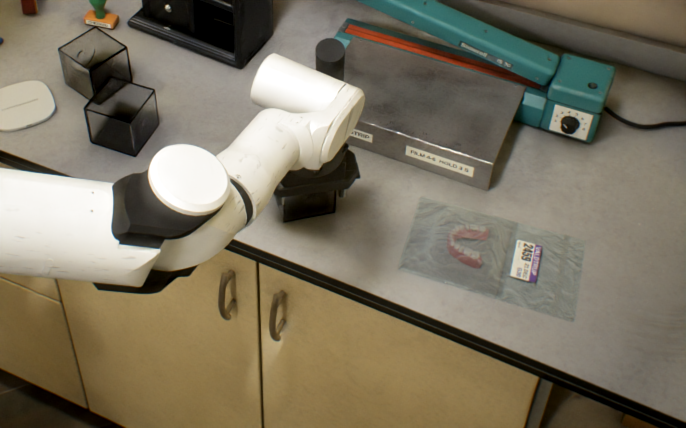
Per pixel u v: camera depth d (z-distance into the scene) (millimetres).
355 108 1086
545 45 1633
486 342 1222
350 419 1543
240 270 1418
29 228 821
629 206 1377
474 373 1311
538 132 1484
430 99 1455
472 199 1387
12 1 1741
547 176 1418
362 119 1425
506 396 1310
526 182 1410
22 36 1668
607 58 1597
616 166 1432
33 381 2047
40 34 1672
